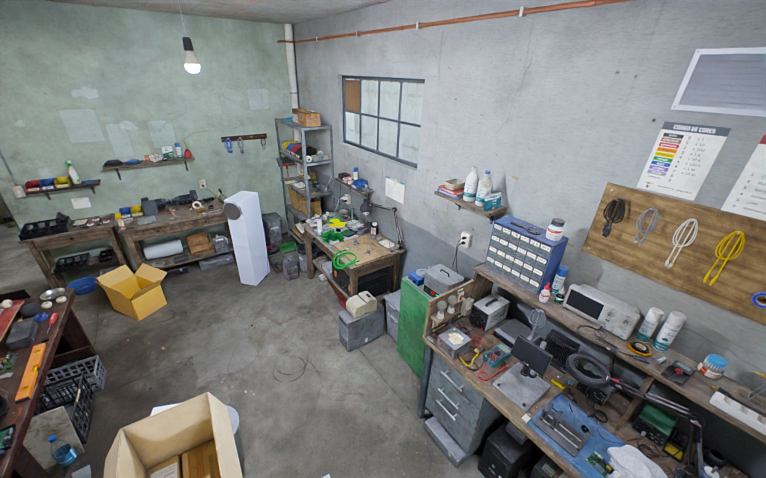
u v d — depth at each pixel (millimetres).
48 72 3053
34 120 3125
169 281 3957
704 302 1420
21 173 3219
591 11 1495
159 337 3139
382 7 2630
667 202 1427
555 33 1640
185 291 3788
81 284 3809
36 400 1744
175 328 3251
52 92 3120
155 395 2586
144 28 3311
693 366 1419
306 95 4205
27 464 1593
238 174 4427
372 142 5805
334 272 3534
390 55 2693
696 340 1476
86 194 3575
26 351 1948
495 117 2035
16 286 3804
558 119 1730
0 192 3187
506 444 1948
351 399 2592
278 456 2199
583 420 1597
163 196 4014
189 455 1521
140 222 3573
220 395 2598
